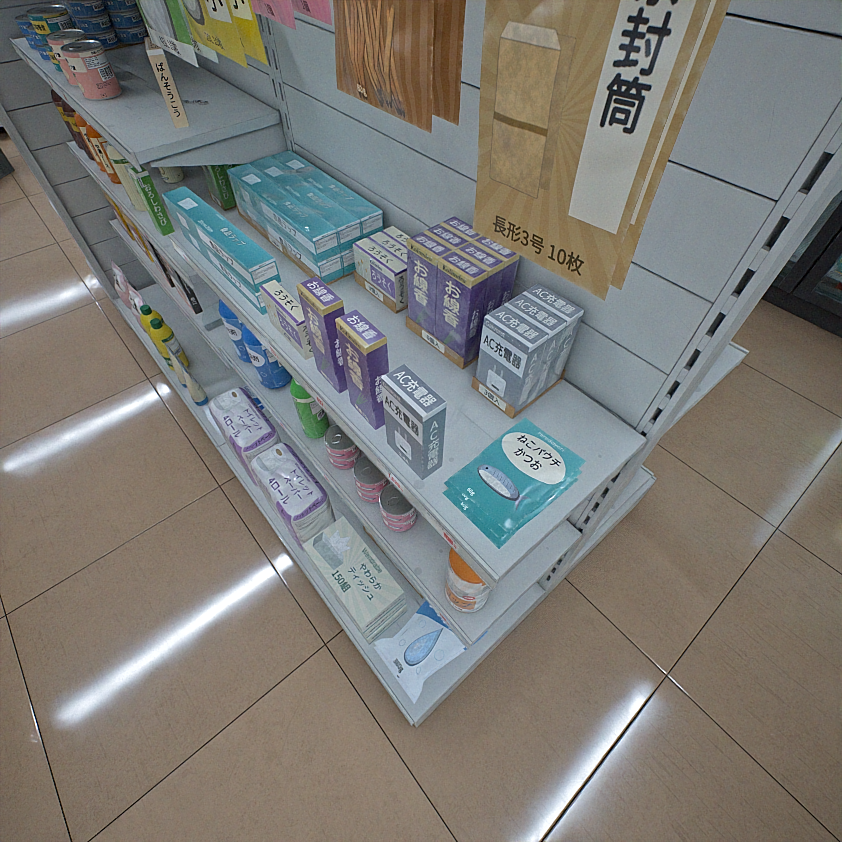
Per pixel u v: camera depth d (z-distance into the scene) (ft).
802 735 3.486
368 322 1.734
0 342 6.070
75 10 3.594
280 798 3.243
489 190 1.116
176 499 4.674
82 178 4.956
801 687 3.681
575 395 2.168
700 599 4.097
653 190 0.887
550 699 3.620
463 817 3.186
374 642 3.229
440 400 1.604
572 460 1.823
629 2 0.718
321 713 3.554
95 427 5.225
